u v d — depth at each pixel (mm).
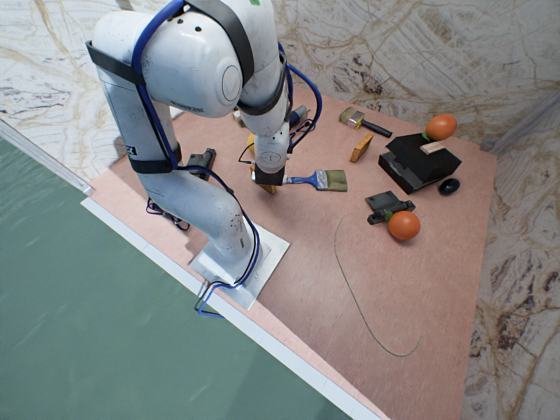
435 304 499
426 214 625
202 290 530
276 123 342
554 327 330
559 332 321
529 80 586
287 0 758
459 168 713
